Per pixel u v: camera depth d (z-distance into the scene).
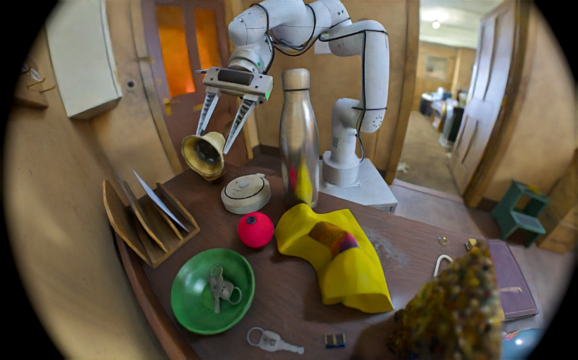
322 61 1.378
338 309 0.173
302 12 0.241
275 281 0.213
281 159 0.277
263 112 2.075
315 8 0.262
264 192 0.347
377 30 0.243
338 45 0.335
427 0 1.567
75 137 0.283
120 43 0.651
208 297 0.181
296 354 0.130
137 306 0.158
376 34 0.249
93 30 0.219
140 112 0.988
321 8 0.264
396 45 0.986
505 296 0.103
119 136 0.887
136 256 0.221
